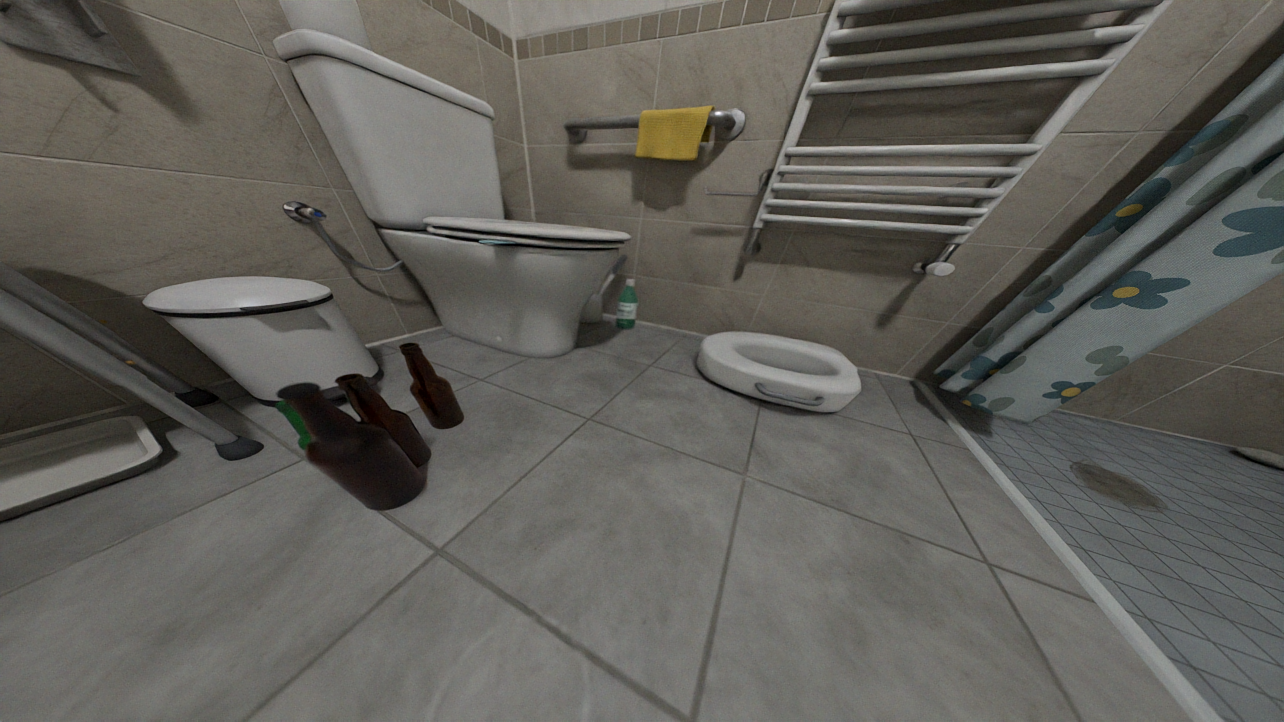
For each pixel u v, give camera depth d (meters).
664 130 0.752
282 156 0.576
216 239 0.549
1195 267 0.410
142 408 0.537
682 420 0.632
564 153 0.972
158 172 0.476
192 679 0.246
